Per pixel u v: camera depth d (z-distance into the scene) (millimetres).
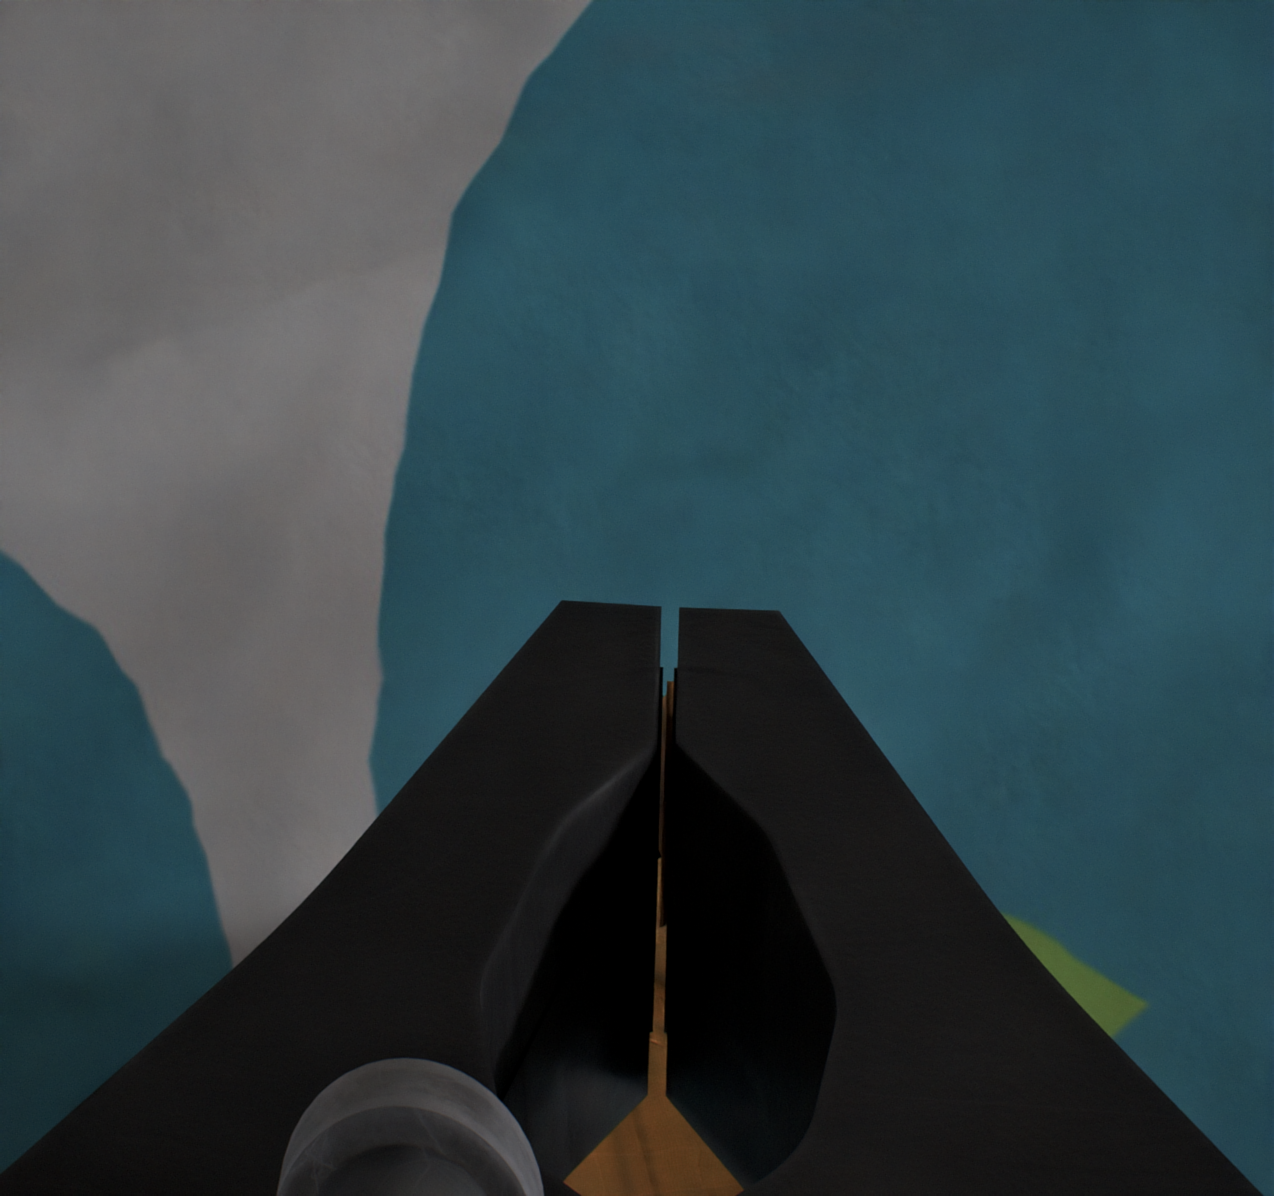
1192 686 521
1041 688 521
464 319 541
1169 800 513
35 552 526
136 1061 183
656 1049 272
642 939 224
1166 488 535
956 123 557
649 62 565
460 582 527
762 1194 174
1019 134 557
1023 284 550
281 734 516
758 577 528
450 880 202
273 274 543
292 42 568
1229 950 504
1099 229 554
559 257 545
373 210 549
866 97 558
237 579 526
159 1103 180
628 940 222
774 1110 211
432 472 534
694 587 527
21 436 531
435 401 537
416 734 516
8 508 528
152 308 540
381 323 540
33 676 519
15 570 525
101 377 534
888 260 550
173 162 557
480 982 192
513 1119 162
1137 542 531
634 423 538
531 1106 210
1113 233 554
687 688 226
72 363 536
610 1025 222
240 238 548
